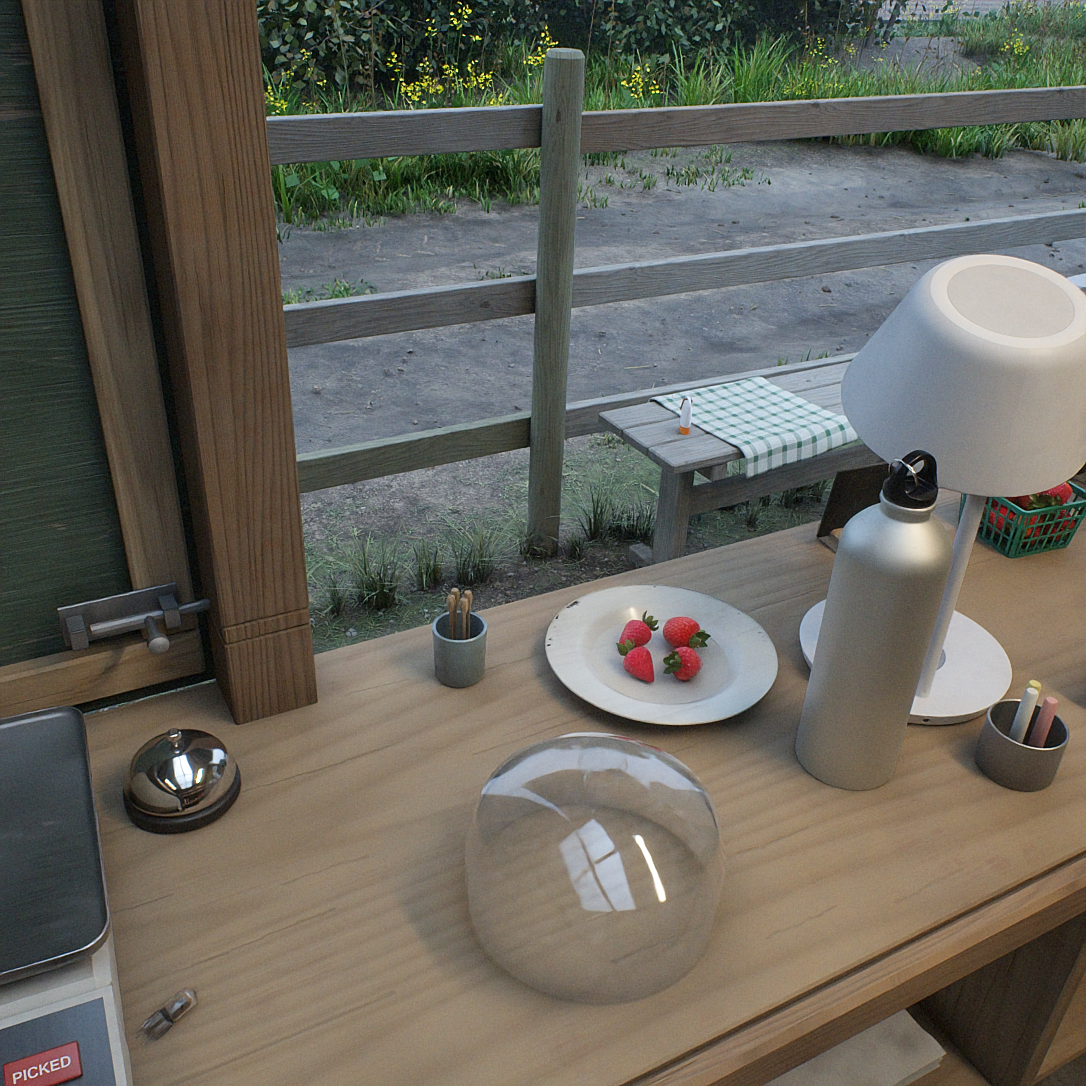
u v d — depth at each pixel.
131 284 0.740
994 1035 1.090
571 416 2.742
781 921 0.732
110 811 0.793
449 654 0.912
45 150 0.694
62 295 0.740
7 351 0.740
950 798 0.841
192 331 0.708
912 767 0.870
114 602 0.845
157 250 0.716
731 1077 0.644
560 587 2.715
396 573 2.736
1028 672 0.987
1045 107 3.026
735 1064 0.643
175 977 0.675
